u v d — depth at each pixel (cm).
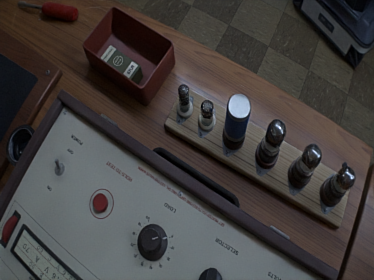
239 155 50.7
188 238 37.7
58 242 37.8
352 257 48.6
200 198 38.7
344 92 144.8
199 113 53.4
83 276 36.4
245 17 161.2
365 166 50.9
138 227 38.3
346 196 47.7
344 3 129.1
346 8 128.9
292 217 48.6
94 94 57.2
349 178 40.5
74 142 42.4
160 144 53.5
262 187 50.5
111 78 56.6
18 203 39.6
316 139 52.9
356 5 124.4
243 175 51.3
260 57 152.4
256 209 49.3
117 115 55.6
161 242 37.1
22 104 55.1
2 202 38.5
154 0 167.0
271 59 151.9
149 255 36.7
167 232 38.0
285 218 48.6
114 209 39.1
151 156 40.1
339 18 137.4
